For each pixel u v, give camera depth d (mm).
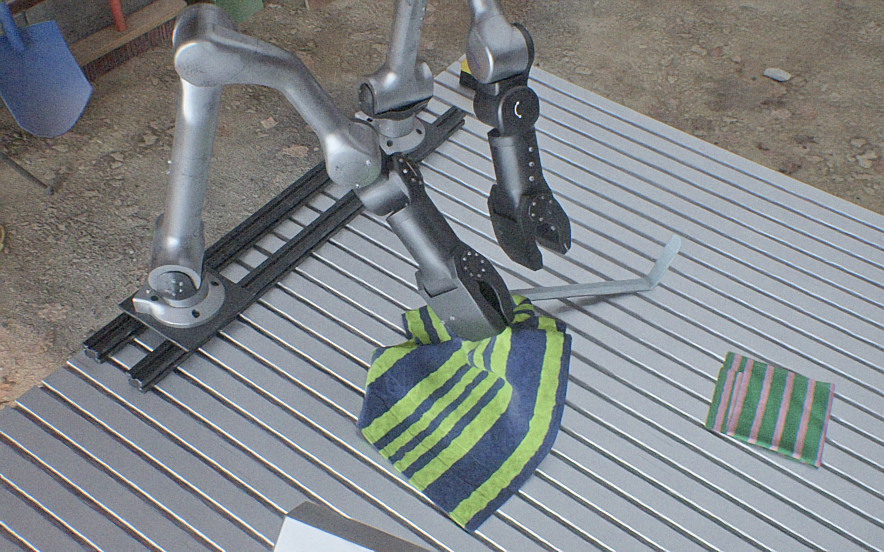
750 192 1684
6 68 2619
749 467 1315
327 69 3076
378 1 3337
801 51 3262
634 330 1460
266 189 2705
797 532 1257
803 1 3458
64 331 2342
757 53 3247
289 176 2746
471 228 1589
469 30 1266
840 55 3256
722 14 3392
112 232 2559
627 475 1294
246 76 1068
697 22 3352
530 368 1271
